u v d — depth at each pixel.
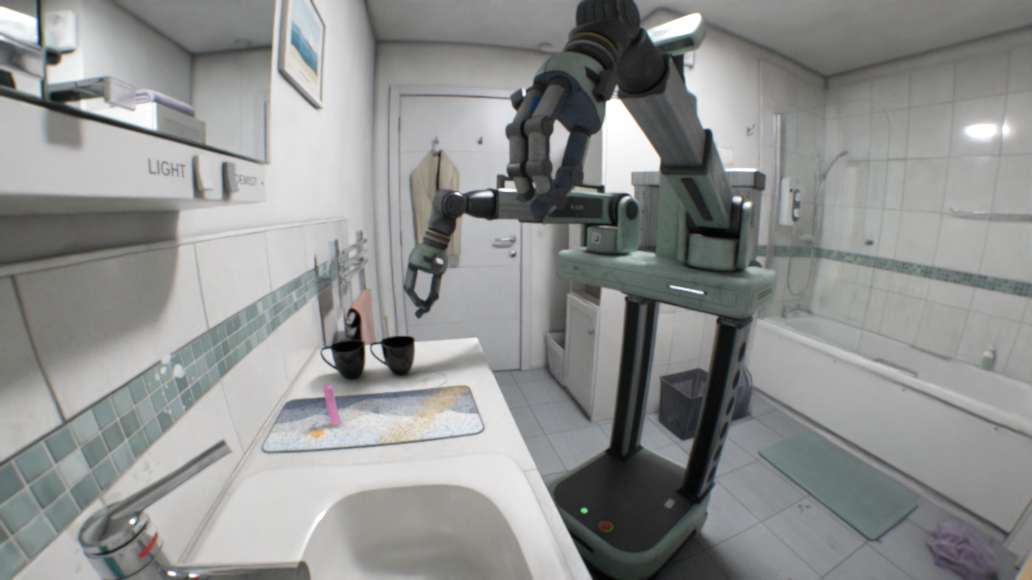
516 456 0.534
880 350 1.812
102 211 0.218
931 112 1.391
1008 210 1.113
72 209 0.171
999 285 1.180
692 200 0.674
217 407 0.415
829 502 1.240
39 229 0.173
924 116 1.433
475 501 0.434
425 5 1.614
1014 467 0.815
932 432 1.133
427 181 2.274
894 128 1.619
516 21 1.848
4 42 0.069
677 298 0.818
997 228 1.170
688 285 0.788
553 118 0.277
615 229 1.008
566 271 1.096
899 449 1.276
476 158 2.368
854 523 1.099
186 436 0.335
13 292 0.149
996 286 1.194
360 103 1.654
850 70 1.808
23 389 0.151
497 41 2.125
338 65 1.144
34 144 0.097
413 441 0.557
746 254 0.738
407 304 2.478
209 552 0.273
